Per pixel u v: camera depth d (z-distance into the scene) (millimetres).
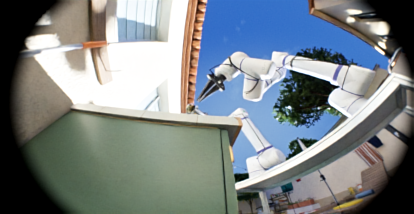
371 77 366
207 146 267
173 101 2018
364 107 328
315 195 2454
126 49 577
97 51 361
